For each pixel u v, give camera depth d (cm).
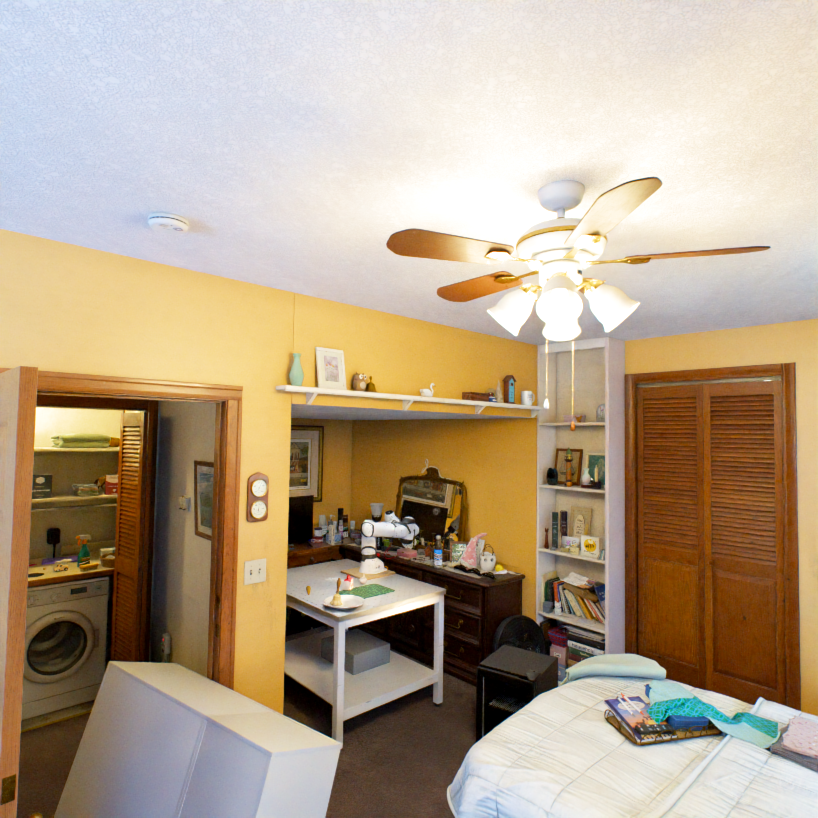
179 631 349.4
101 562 388.5
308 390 278.2
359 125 129.6
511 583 426.5
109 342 224.9
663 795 194.3
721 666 357.8
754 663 344.2
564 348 420.6
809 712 320.5
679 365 382.7
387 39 101.1
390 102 120.4
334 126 130.2
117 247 219.5
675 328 362.5
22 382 123.1
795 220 181.2
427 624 447.9
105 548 410.5
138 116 127.4
